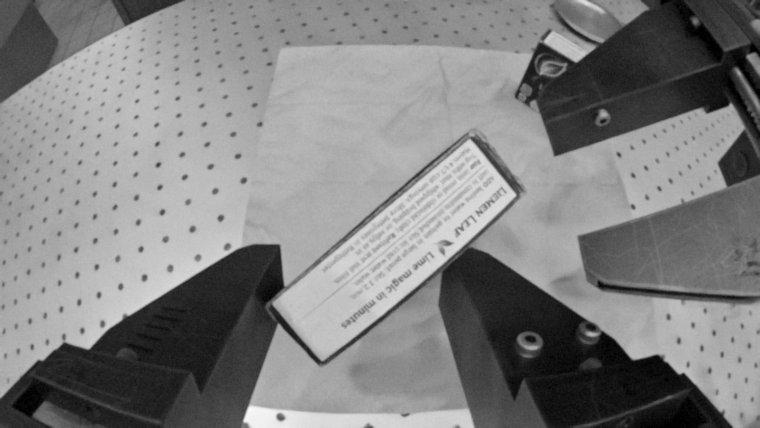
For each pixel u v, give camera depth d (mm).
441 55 331
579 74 102
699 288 61
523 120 295
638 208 256
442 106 300
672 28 83
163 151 282
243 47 342
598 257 82
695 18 72
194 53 342
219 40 350
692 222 67
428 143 282
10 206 256
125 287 226
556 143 115
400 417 193
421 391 199
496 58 332
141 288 226
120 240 243
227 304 84
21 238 240
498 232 247
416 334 216
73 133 297
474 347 81
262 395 197
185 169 273
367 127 289
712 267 60
